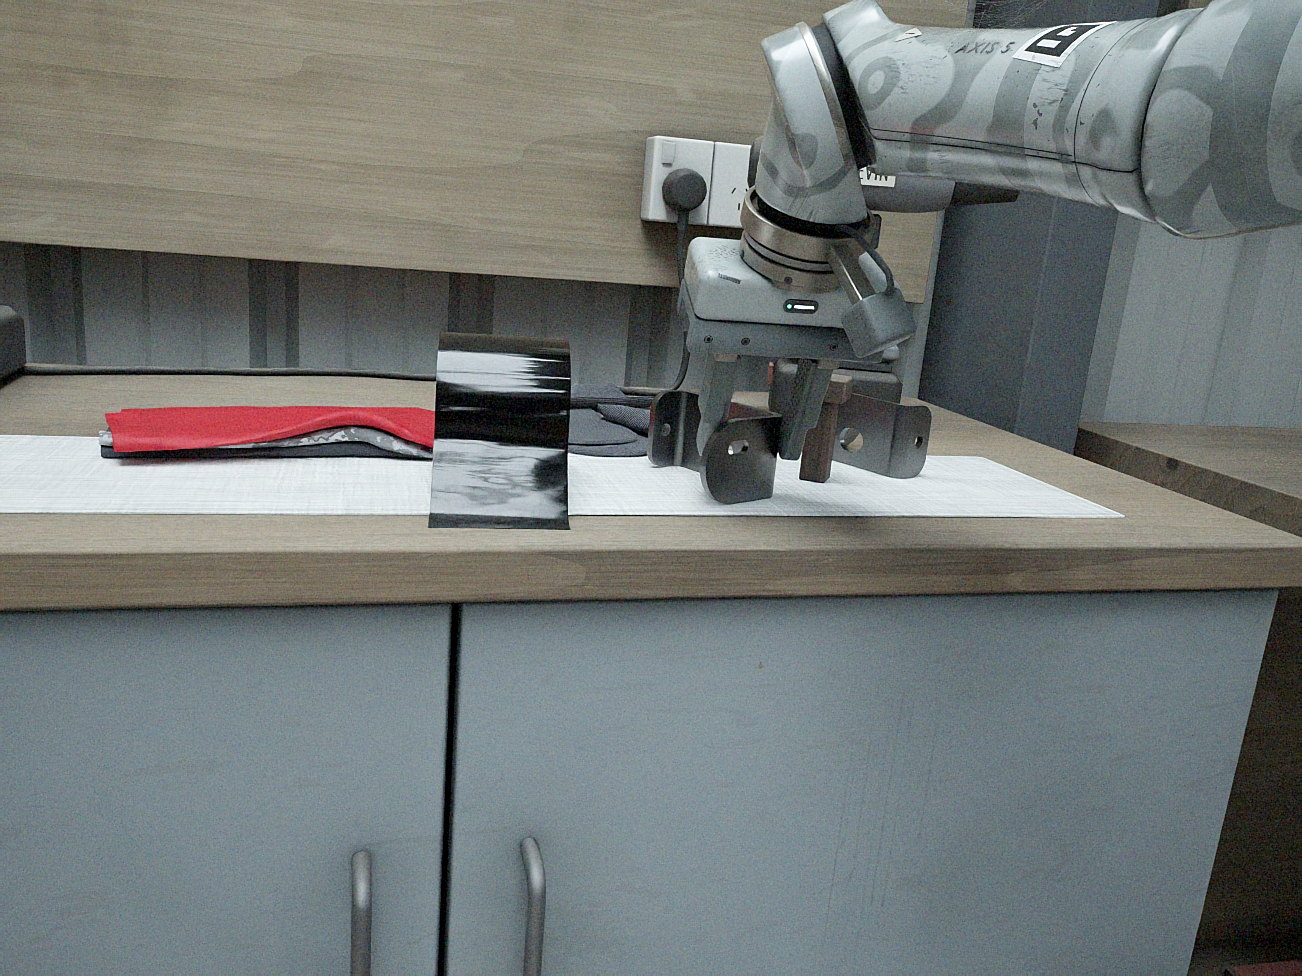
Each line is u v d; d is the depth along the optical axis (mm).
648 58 977
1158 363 1309
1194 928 743
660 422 702
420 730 554
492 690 558
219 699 522
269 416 717
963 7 1041
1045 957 713
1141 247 1260
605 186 997
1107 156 356
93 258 976
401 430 667
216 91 893
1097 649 656
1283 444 1156
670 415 706
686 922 630
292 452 654
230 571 492
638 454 738
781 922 648
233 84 895
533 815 584
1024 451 886
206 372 921
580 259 1008
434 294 1063
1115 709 673
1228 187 327
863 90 454
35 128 867
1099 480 796
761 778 617
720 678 592
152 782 524
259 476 611
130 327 999
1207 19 325
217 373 926
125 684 508
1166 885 725
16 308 971
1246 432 1219
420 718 552
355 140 930
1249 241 1320
